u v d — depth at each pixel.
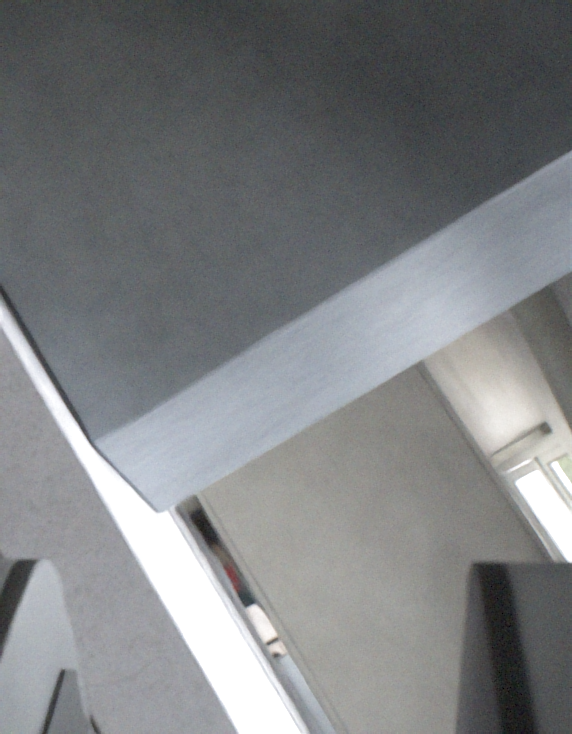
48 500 0.475
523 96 0.537
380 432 2.783
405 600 2.734
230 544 2.850
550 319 2.049
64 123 0.593
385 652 2.735
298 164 0.561
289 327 0.557
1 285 0.595
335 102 0.559
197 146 0.574
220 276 0.565
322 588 2.784
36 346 0.588
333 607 2.774
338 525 2.788
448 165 0.543
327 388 0.810
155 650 0.459
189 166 0.574
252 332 0.559
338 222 0.553
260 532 2.834
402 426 2.772
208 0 0.580
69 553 0.471
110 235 0.581
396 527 2.754
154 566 0.505
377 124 0.553
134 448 0.637
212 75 0.575
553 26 0.536
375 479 2.776
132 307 0.575
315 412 0.896
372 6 0.558
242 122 0.569
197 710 0.452
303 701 4.395
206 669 0.456
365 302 0.597
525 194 0.557
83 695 0.078
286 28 0.568
